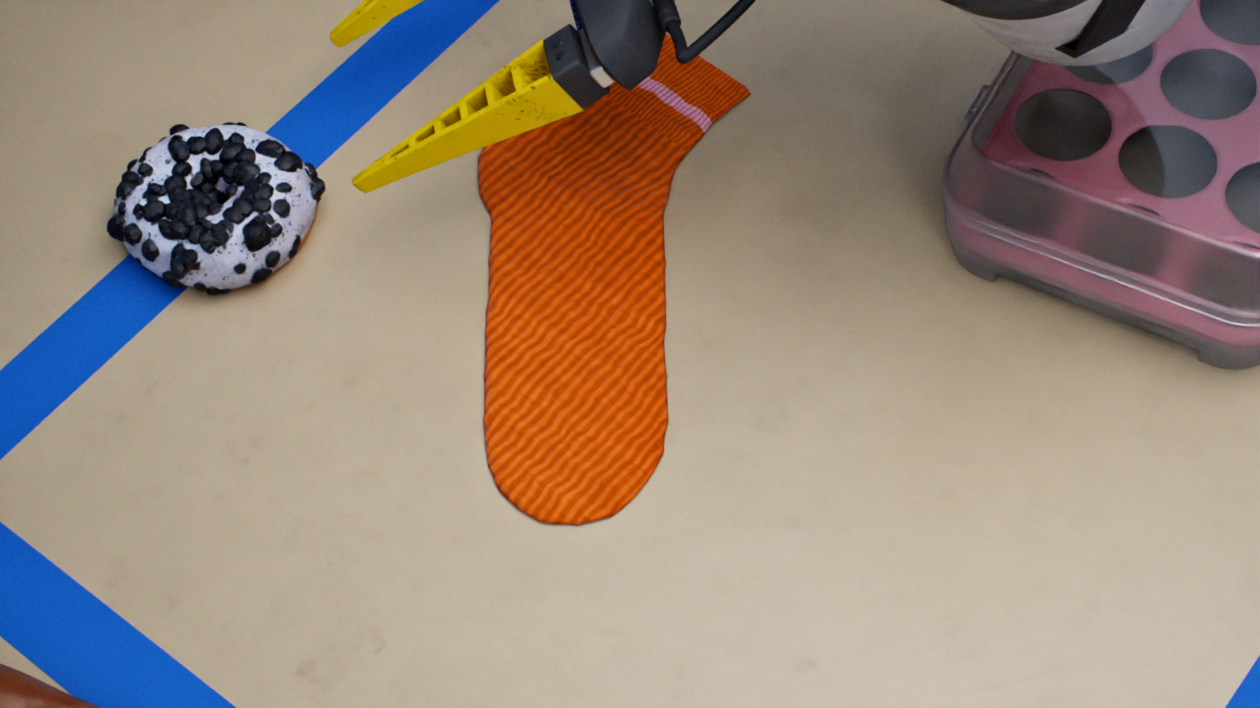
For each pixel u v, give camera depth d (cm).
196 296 85.0
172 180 84.6
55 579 77.9
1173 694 71.9
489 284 84.0
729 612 75.0
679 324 82.4
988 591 74.7
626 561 76.5
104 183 88.9
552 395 80.5
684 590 75.6
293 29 93.3
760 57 90.2
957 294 82.2
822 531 76.6
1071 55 70.5
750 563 76.0
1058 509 76.3
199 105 91.1
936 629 74.0
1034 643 73.4
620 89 89.2
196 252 83.0
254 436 80.9
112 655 75.8
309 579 77.1
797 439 78.9
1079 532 75.7
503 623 75.4
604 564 76.5
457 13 93.0
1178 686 72.0
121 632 76.4
